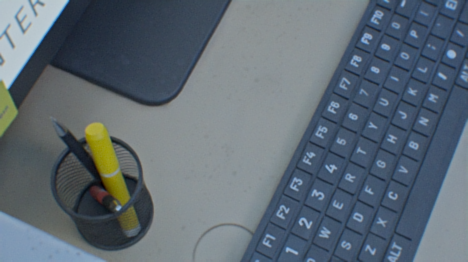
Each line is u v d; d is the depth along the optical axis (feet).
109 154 1.633
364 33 2.115
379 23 2.133
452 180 1.980
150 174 1.959
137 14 2.148
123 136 2.007
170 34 2.119
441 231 1.912
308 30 2.188
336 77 2.053
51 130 2.009
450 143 1.993
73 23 1.819
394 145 1.965
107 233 1.870
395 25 2.136
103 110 2.042
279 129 2.033
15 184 1.933
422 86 2.052
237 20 2.196
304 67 2.128
